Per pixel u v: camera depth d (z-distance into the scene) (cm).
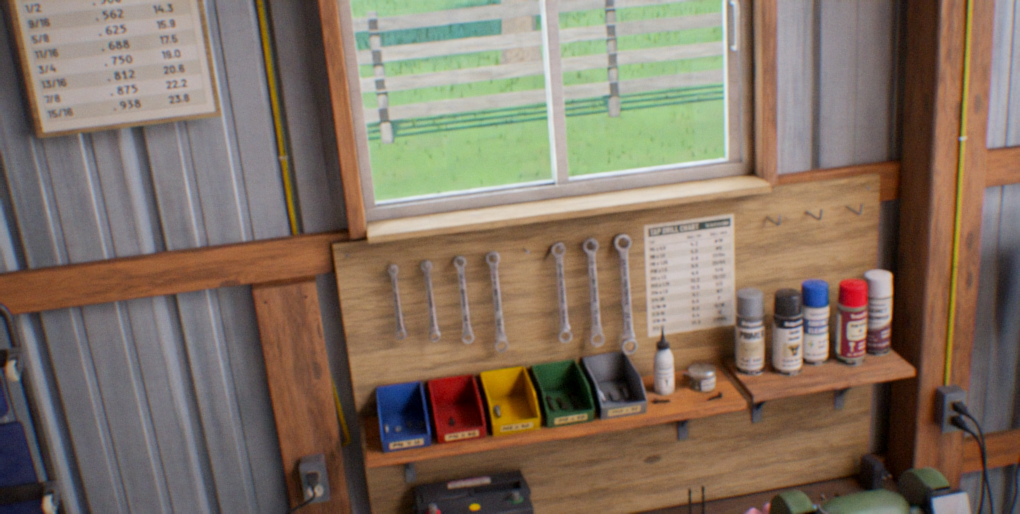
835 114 242.3
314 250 229.4
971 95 226.7
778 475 265.8
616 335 245.7
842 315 239.3
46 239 223.2
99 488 243.8
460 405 243.2
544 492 256.5
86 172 220.0
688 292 245.0
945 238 237.2
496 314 236.2
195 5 208.4
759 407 256.0
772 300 249.3
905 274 249.3
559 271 235.6
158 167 222.1
